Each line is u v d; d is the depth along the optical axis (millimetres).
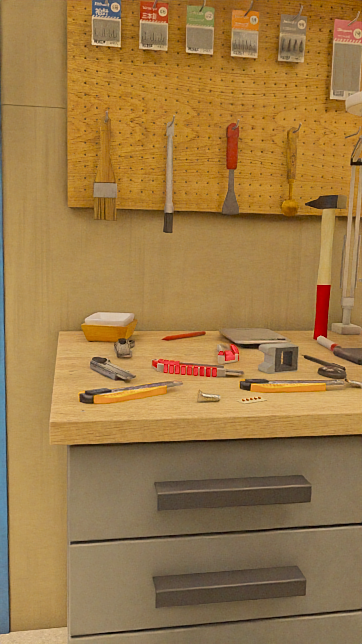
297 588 815
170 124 1336
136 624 818
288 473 826
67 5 1302
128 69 1342
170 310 1461
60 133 1359
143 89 1354
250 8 1306
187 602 789
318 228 1498
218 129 1396
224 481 801
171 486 780
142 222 1419
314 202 1363
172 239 1437
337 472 839
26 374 1421
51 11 1320
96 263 1414
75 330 1427
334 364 1077
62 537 1493
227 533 827
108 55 1331
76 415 765
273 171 1433
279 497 791
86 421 746
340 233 1510
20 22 1312
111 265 1420
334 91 1404
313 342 1349
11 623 1501
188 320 1472
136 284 1437
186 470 799
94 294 1423
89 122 1344
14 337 1404
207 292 1471
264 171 1429
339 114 1442
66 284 1408
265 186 1435
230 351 1131
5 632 1495
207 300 1473
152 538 809
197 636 837
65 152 1366
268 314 1506
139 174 1379
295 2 1386
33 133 1349
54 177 1370
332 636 875
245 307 1493
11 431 1434
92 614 804
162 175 1388
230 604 839
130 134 1363
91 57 1325
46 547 1489
